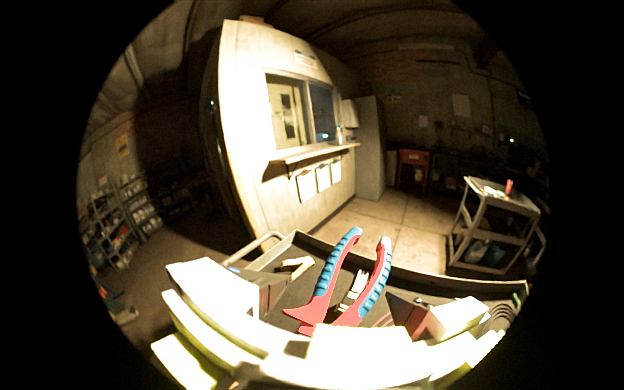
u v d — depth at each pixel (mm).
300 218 1455
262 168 1013
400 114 2312
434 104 1646
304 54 969
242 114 778
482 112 823
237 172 857
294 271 326
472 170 1507
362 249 1319
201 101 1379
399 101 2172
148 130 1426
